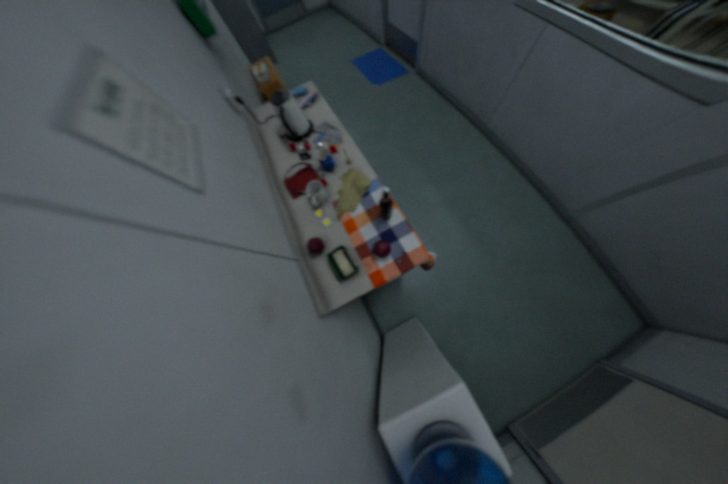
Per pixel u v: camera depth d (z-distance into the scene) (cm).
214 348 24.5
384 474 44.5
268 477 20.9
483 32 126.5
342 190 81.5
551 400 110.5
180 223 29.2
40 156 15.6
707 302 83.9
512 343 127.1
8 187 13.2
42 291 12.5
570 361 117.2
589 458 73.9
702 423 66.5
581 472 71.4
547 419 100.9
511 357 124.6
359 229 76.9
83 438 11.2
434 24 160.0
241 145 72.0
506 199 158.9
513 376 120.8
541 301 131.9
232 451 19.3
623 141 88.4
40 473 9.8
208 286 28.8
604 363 109.0
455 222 159.6
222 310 29.0
